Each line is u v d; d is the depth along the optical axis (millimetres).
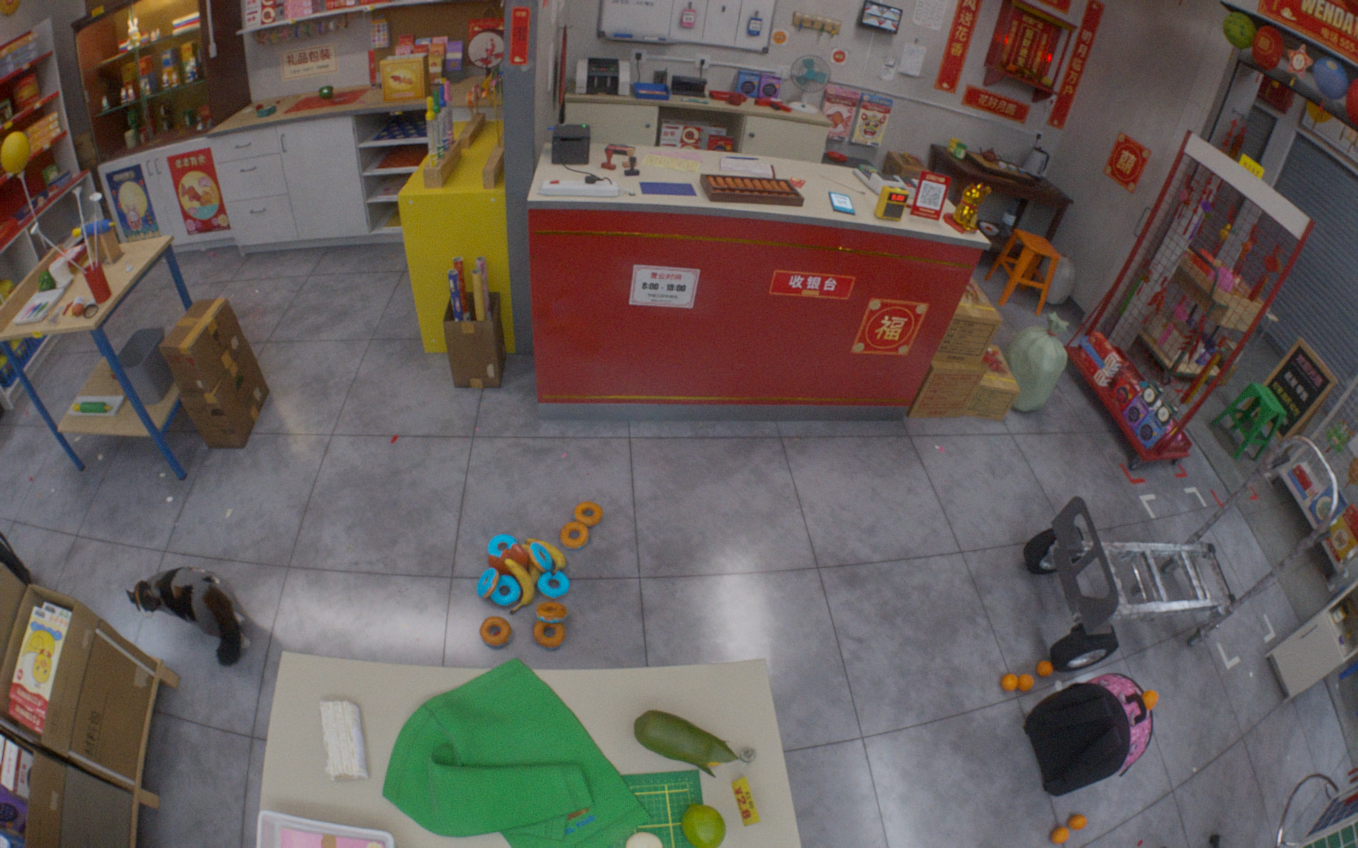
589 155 1837
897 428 2426
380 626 1492
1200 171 2325
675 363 2072
